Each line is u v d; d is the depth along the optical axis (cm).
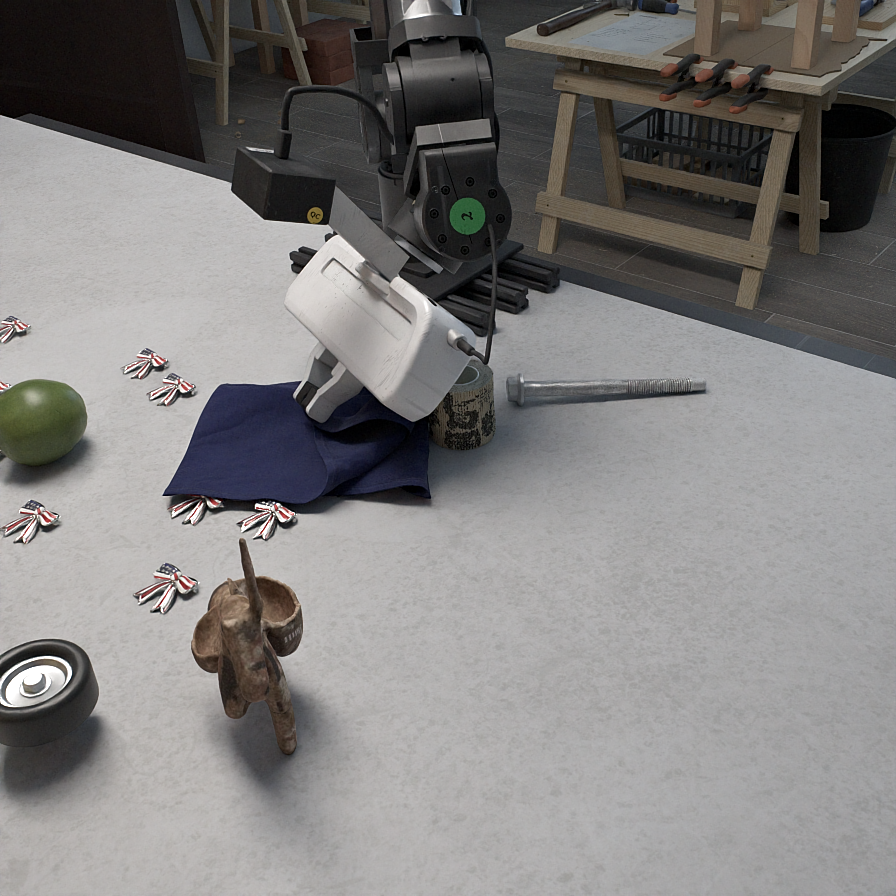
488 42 452.0
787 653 63.3
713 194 285.7
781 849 53.0
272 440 82.7
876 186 282.5
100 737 61.1
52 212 124.2
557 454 80.6
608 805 55.6
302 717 61.4
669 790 56.1
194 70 383.2
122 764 59.4
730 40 249.6
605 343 93.4
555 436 82.5
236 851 54.6
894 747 57.5
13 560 74.1
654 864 52.7
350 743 59.7
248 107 399.5
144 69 335.1
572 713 60.6
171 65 328.3
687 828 54.2
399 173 97.0
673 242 261.7
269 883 53.0
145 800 57.4
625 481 77.5
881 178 284.2
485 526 74.3
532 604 67.8
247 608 53.3
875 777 56.1
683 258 279.3
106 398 90.6
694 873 52.2
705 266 274.9
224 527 75.8
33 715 56.7
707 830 54.1
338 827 55.4
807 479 76.5
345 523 75.4
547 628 66.1
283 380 91.4
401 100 75.1
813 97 239.1
